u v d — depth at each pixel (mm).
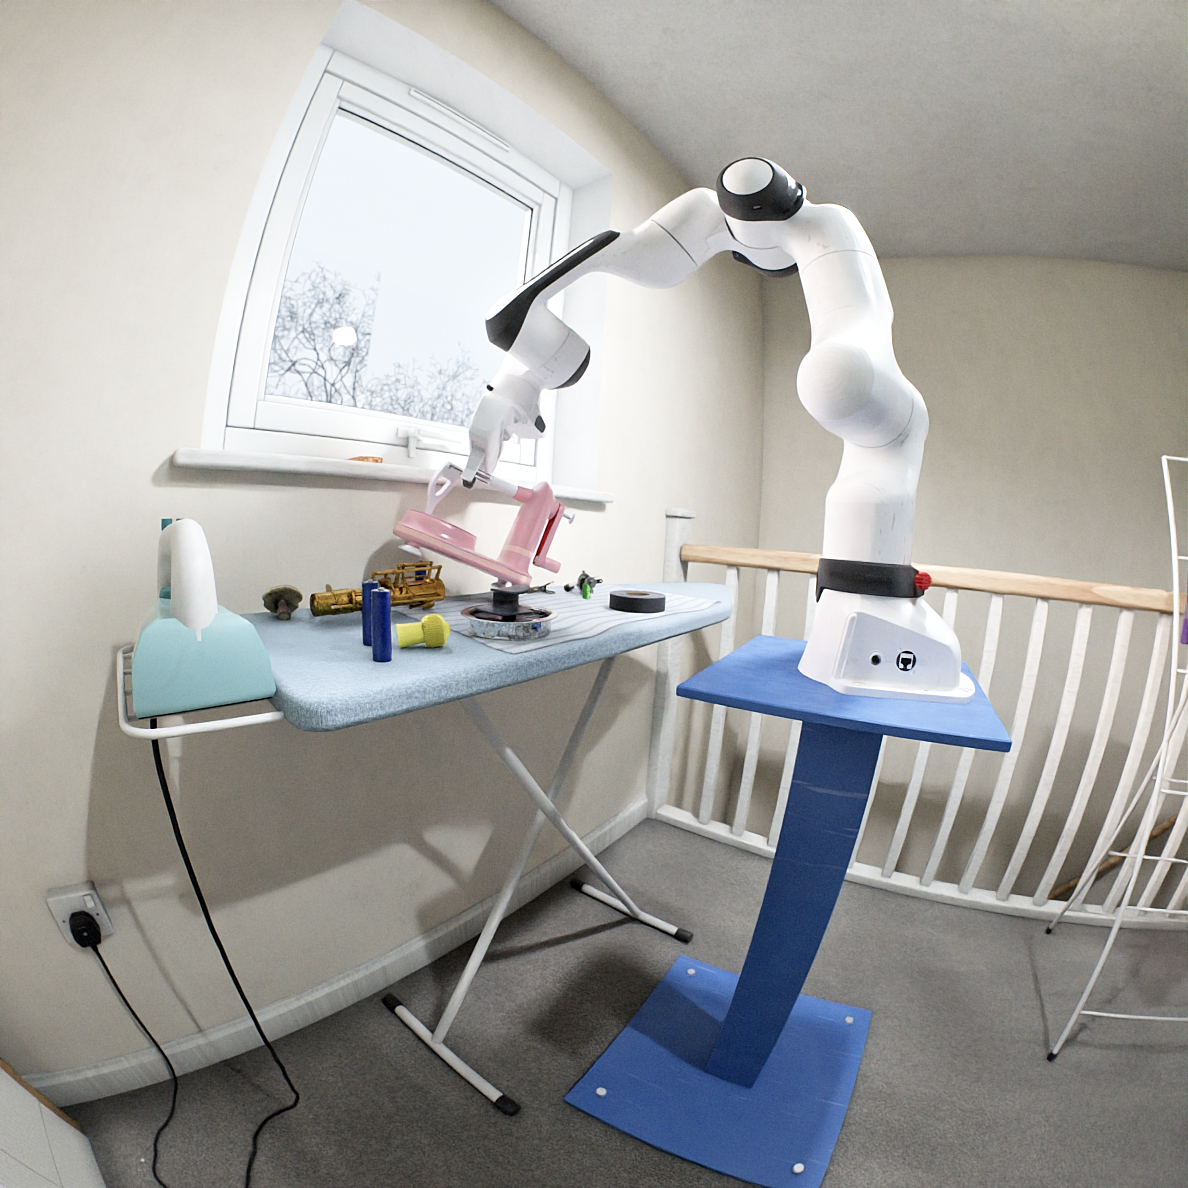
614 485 1311
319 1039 600
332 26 510
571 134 1000
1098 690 1340
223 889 558
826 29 671
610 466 1288
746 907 1144
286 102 468
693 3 676
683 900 1188
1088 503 1362
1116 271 1095
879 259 1797
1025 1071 404
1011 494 1577
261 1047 530
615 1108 544
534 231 1179
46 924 298
